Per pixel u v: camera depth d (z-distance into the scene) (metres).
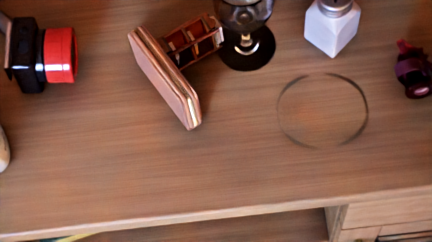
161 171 0.907
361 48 0.947
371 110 0.916
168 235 1.228
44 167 0.920
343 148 0.901
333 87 0.931
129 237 1.232
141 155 0.917
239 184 0.894
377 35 0.952
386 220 1.041
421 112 0.911
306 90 0.932
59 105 0.948
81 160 0.920
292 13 0.972
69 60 0.905
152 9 0.989
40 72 0.913
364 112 0.916
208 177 0.900
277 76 0.941
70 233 0.906
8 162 0.921
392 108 0.915
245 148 0.910
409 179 0.882
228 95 0.937
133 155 0.917
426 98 0.917
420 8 0.961
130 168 0.912
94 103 0.946
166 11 0.986
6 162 0.917
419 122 0.906
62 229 0.892
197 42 0.918
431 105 0.913
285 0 0.979
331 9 0.863
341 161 0.896
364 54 0.944
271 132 0.915
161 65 0.895
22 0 1.008
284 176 0.894
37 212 0.900
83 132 0.933
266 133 0.915
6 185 0.915
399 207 0.988
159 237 1.228
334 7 0.862
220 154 0.910
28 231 0.893
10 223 0.897
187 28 0.931
